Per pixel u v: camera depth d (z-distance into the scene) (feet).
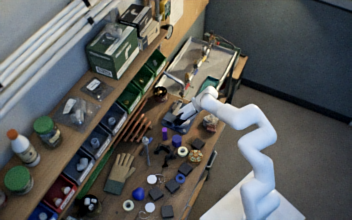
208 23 9.407
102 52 4.006
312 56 8.490
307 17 7.682
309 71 8.926
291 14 7.848
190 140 5.876
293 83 9.572
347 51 7.808
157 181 5.347
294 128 9.585
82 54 4.246
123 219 4.915
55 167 3.494
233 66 8.257
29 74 2.721
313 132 9.487
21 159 3.326
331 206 7.950
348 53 7.836
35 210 3.872
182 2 6.723
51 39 3.147
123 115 4.698
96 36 4.214
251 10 8.349
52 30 3.153
